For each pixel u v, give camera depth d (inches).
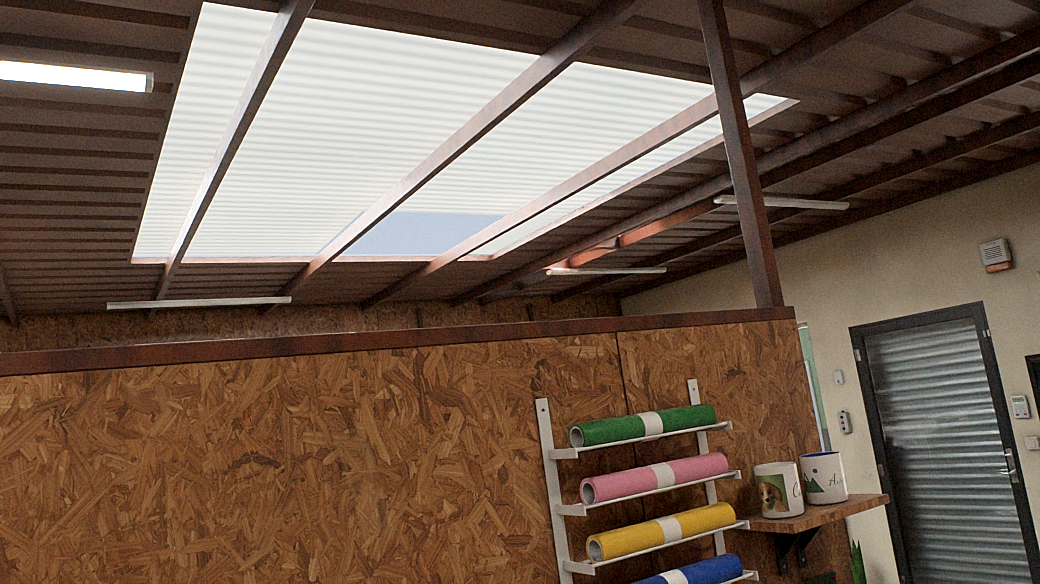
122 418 37.46
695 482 51.98
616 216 185.74
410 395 45.83
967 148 158.66
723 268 264.58
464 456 46.80
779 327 64.83
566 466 50.52
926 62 115.35
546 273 227.21
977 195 189.36
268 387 41.55
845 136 146.98
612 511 51.65
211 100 100.96
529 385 50.40
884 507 213.68
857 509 56.06
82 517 35.62
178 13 76.10
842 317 224.25
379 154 129.37
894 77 122.28
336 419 43.14
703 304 273.35
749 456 59.58
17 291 178.46
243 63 92.55
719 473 53.27
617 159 136.45
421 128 120.73
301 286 201.05
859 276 219.01
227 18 82.40
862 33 95.32
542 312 293.47
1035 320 178.34
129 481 37.01
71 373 36.71
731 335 61.50
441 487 45.56
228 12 81.30
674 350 57.86
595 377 53.40
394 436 44.73
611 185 167.01
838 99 126.99
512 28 88.81
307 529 40.96
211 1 74.91
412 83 104.57
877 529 215.69
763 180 165.91
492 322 280.73
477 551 45.85
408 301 264.76
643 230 200.71
